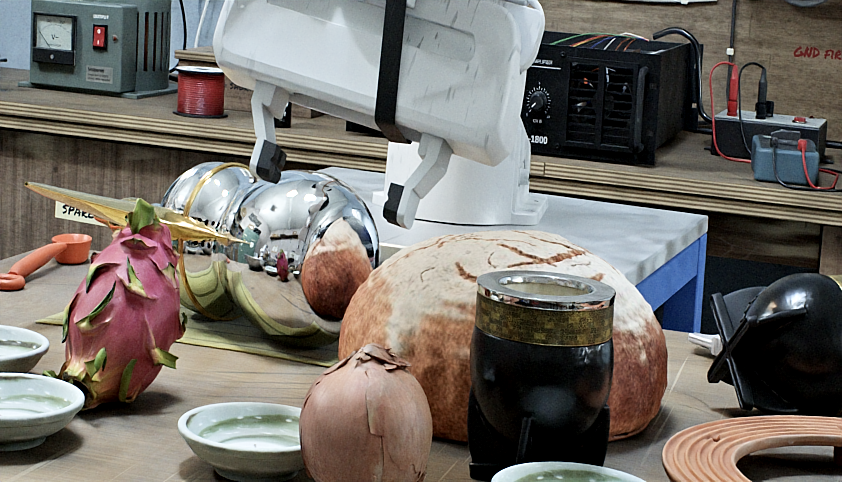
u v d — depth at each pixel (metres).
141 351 1.086
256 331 1.330
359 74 1.008
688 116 3.090
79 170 2.788
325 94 1.013
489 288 0.973
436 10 1.003
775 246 2.493
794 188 2.430
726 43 3.166
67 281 1.462
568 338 0.958
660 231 1.764
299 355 1.263
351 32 1.017
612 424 1.091
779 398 1.165
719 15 3.164
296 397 1.157
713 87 3.181
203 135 2.678
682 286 1.797
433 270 1.112
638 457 1.080
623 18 3.216
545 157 2.579
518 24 1.001
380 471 0.898
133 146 2.755
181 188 1.332
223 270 1.287
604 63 2.544
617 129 2.557
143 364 1.090
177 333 1.123
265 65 1.028
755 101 3.162
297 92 1.041
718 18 3.165
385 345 1.089
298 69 1.021
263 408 1.035
